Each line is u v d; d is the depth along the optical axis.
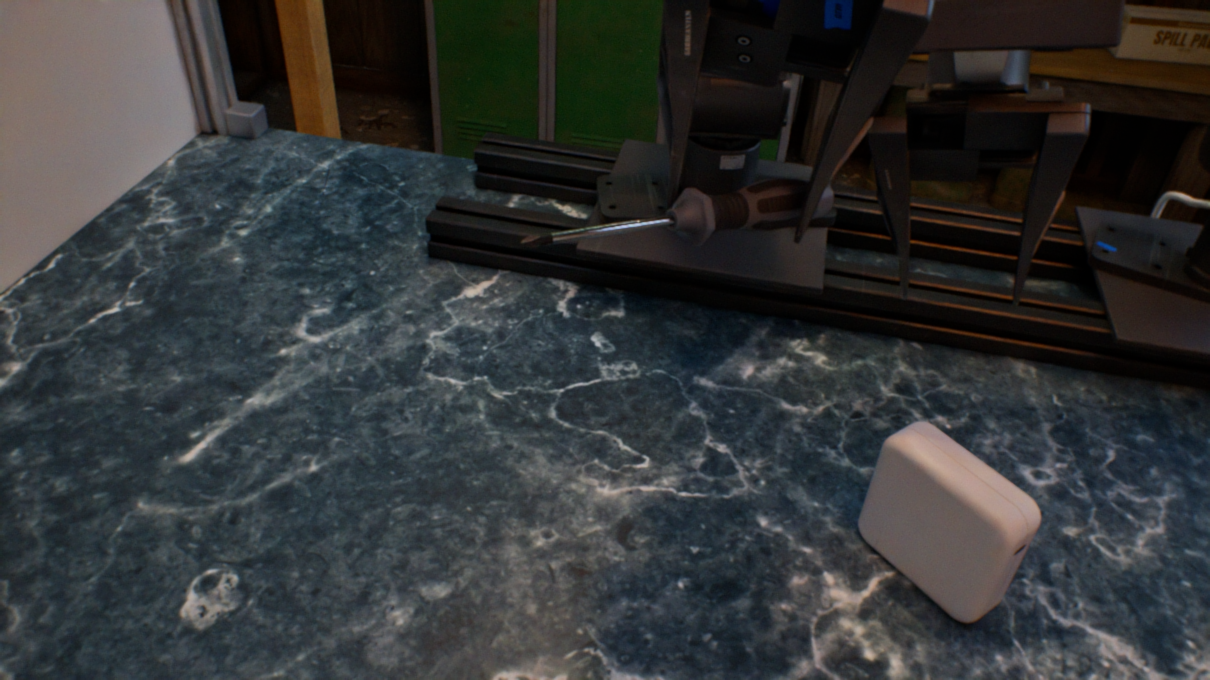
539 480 0.631
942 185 2.567
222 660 0.517
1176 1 2.454
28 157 0.757
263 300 0.765
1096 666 0.542
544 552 0.585
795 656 0.537
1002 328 0.742
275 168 0.929
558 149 0.904
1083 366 0.747
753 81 0.487
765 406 0.698
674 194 0.458
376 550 0.580
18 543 0.570
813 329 0.773
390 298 0.776
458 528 0.596
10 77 0.726
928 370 0.740
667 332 0.760
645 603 0.560
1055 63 2.212
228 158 0.939
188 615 0.538
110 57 0.828
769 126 0.727
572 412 0.683
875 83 0.417
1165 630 0.564
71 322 0.732
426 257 0.824
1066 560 0.601
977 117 0.519
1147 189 2.618
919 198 0.866
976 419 0.699
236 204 0.874
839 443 0.672
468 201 0.822
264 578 0.560
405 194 0.903
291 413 0.667
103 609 0.538
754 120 0.722
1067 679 0.535
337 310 0.760
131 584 0.552
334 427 0.659
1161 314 0.734
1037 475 0.658
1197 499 0.648
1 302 0.746
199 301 0.760
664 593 0.566
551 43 2.268
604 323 0.765
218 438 0.645
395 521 0.598
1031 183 0.548
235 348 0.718
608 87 2.309
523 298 0.785
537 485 0.627
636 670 0.525
